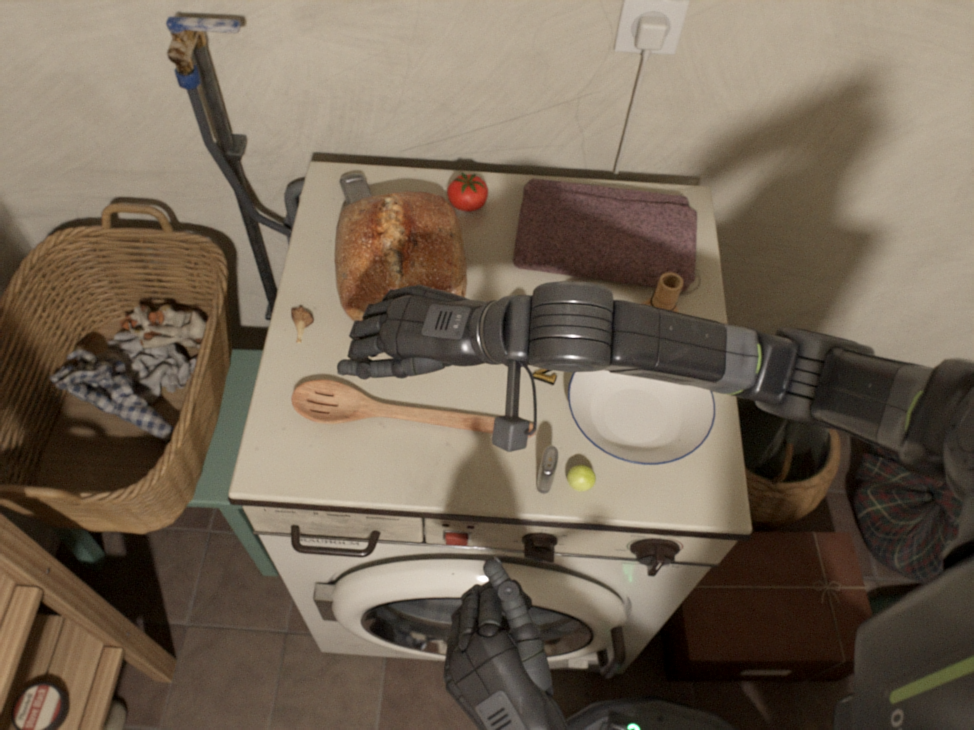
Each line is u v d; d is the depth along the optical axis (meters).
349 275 1.058
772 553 1.623
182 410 1.256
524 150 1.336
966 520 0.511
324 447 1.007
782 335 0.847
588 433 0.982
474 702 0.651
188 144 1.374
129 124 1.345
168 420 1.490
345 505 0.973
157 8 1.159
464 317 0.760
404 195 1.120
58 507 1.224
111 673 1.384
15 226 1.575
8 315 1.365
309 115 1.304
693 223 1.190
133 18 1.175
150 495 1.228
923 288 1.562
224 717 1.630
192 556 1.802
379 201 1.104
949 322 1.645
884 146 1.281
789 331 0.839
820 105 1.224
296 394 1.023
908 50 1.137
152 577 1.775
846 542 1.638
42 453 1.448
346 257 1.069
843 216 1.415
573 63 1.190
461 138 1.324
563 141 1.315
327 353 1.080
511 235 1.195
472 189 1.181
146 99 1.298
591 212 1.166
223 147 1.313
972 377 0.573
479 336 0.741
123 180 1.457
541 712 0.626
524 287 1.145
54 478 1.426
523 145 1.328
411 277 1.048
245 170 1.416
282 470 0.990
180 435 1.235
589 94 1.235
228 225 1.540
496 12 1.129
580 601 1.150
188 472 1.351
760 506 1.668
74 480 1.424
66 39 1.213
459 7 1.127
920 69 1.161
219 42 1.200
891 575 1.815
